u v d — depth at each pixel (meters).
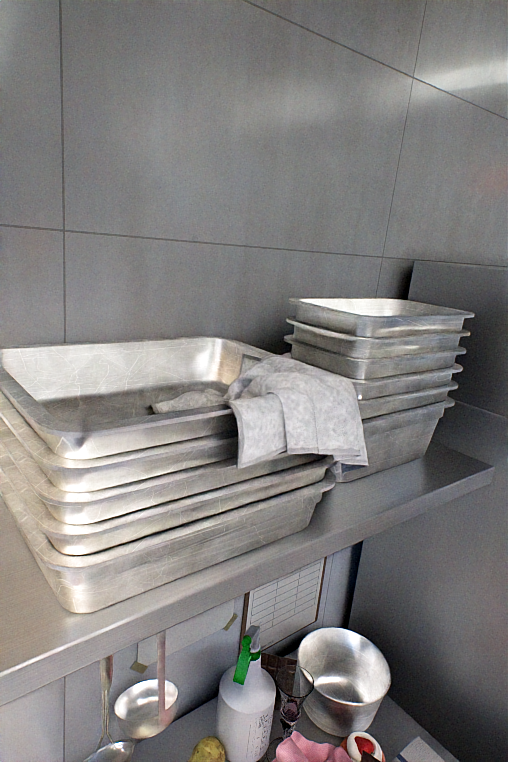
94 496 0.377
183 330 0.735
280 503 0.505
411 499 0.677
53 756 0.807
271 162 0.748
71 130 0.571
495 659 0.928
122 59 0.584
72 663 0.401
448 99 0.954
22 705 0.745
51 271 0.599
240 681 0.807
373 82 0.828
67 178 0.582
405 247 0.999
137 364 0.642
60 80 0.552
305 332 0.694
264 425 0.447
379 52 0.818
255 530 0.518
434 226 1.038
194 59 0.635
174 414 0.404
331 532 0.581
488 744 0.957
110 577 0.420
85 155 0.587
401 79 0.865
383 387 0.670
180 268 0.704
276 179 0.762
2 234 0.557
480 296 0.880
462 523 0.950
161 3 0.594
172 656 0.912
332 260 0.883
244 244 0.759
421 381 0.724
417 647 1.059
